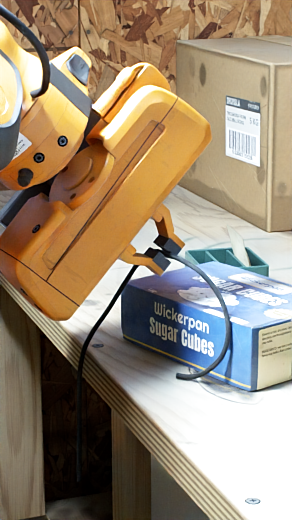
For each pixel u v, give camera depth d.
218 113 1.563
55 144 0.896
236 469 0.836
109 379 1.015
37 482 1.639
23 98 0.878
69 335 1.117
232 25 1.753
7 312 1.562
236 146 1.517
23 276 0.930
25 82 0.881
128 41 1.705
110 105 0.952
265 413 0.931
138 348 1.072
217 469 0.837
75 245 0.952
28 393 1.601
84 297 0.966
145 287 1.061
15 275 0.932
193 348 1.014
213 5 1.735
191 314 1.009
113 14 1.688
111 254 0.968
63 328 1.134
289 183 1.453
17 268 0.927
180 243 1.005
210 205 1.603
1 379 1.583
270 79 1.413
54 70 0.908
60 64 0.938
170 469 0.895
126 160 0.958
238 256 1.219
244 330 0.962
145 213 0.973
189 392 0.972
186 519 0.978
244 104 1.483
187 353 1.021
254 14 1.761
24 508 1.642
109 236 0.963
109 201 0.957
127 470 1.071
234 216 1.544
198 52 1.605
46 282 0.946
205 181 1.626
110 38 1.695
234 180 1.537
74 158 0.981
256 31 1.768
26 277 0.932
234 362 0.977
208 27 1.741
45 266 0.944
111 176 0.955
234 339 0.972
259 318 0.979
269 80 1.415
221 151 1.566
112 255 0.968
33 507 1.646
